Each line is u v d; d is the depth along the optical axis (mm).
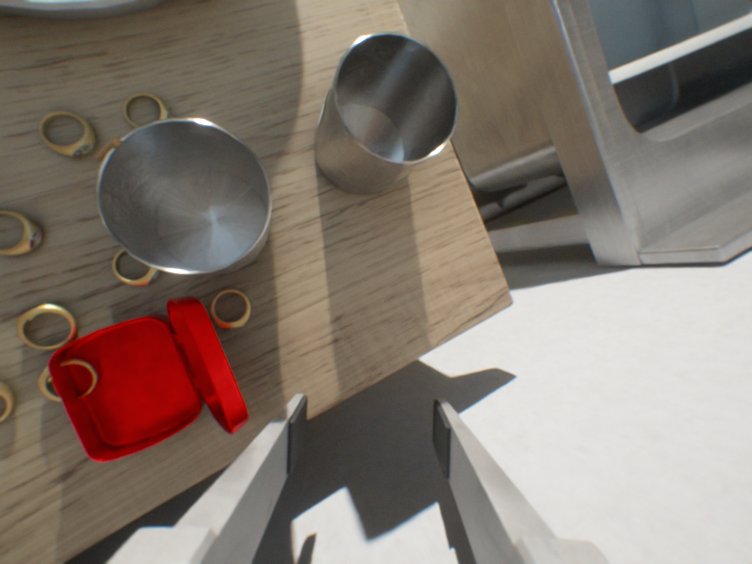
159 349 180
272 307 197
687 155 362
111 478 174
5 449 164
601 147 332
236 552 94
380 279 215
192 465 184
